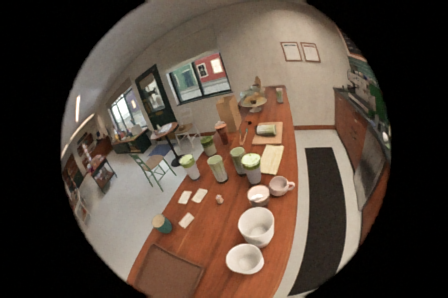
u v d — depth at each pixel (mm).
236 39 1903
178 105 3164
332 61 1428
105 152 5629
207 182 794
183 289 268
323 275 426
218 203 652
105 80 2378
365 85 606
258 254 265
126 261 949
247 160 630
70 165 3400
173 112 3362
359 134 1048
